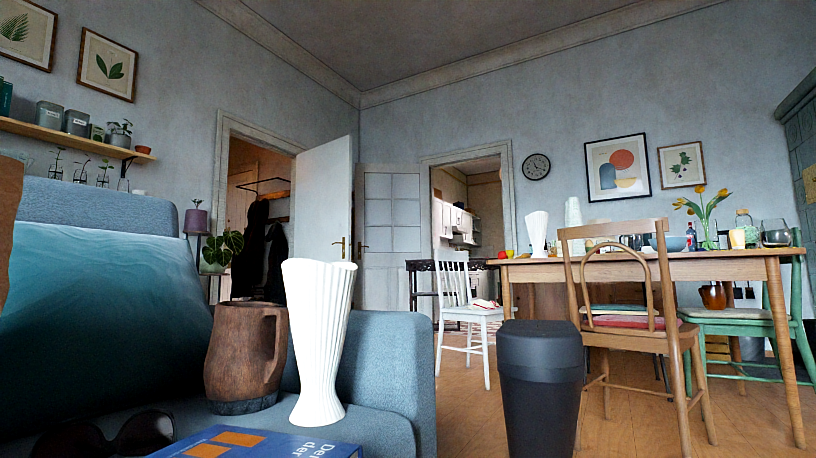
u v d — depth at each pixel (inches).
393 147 196.79
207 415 23.48
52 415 21.55
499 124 168.79
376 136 203.34
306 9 141.34
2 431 19.94
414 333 26.23
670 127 135.96
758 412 68.89
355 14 144.28
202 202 124.85
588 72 152.30
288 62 164.76
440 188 307.63
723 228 125.16
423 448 25.74
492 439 58.33
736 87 127.85
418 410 25.65
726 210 125.32
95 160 99.60
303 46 163.40
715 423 63.88
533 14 145.70
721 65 130.64
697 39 135.04
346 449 15.84
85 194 32.92
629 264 67.48
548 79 160.10
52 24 93.64
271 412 23.82
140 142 109.62
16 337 21.53
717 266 61.31
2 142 84.60
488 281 326.28
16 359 21.06
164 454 15.67
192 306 30.65
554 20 149.27
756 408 70.98
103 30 103.79
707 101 131.41
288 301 23.06
